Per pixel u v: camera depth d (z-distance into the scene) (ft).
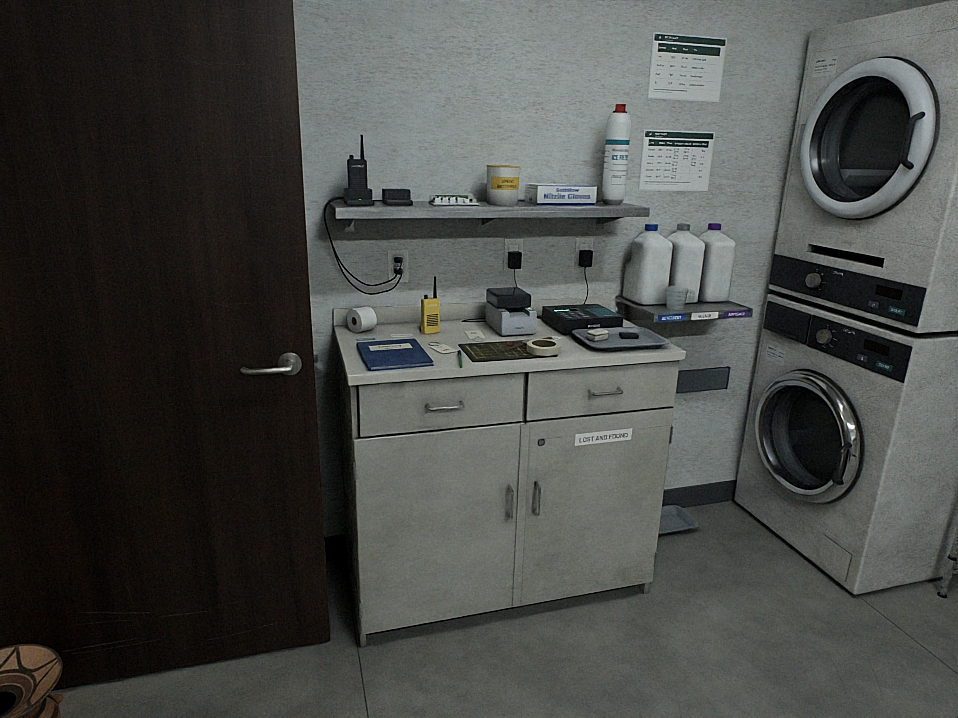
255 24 4.937
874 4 8.036
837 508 7.837
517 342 6.805
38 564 5.716
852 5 7.954
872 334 7.186
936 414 7.128
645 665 6.643
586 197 7.089
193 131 5.038
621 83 7.420
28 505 5.540
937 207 6.390
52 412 5.369
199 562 6.135
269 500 6.144
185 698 6.109
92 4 4.620
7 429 5.311
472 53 6.859
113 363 5.386
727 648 6.900
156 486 5.800
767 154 8.245
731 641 7.001
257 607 6.453
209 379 5.646
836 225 7.579
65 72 4.696
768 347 8.798
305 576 6.499
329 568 8.032
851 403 7.571
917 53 6.486
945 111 6.252
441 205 6.638
